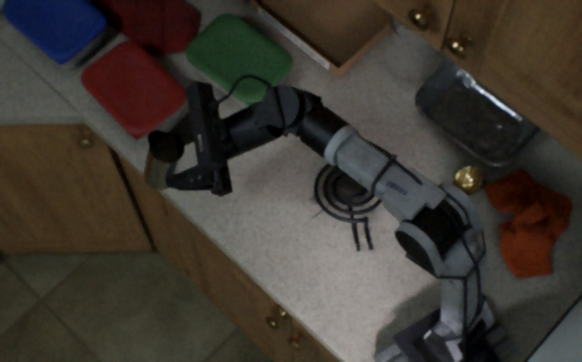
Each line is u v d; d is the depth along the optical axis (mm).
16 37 1789
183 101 1644
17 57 1769
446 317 1288
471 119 1709
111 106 1639
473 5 1103
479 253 1155
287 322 1841
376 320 1547
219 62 1680
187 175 1289
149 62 1678
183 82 1745
